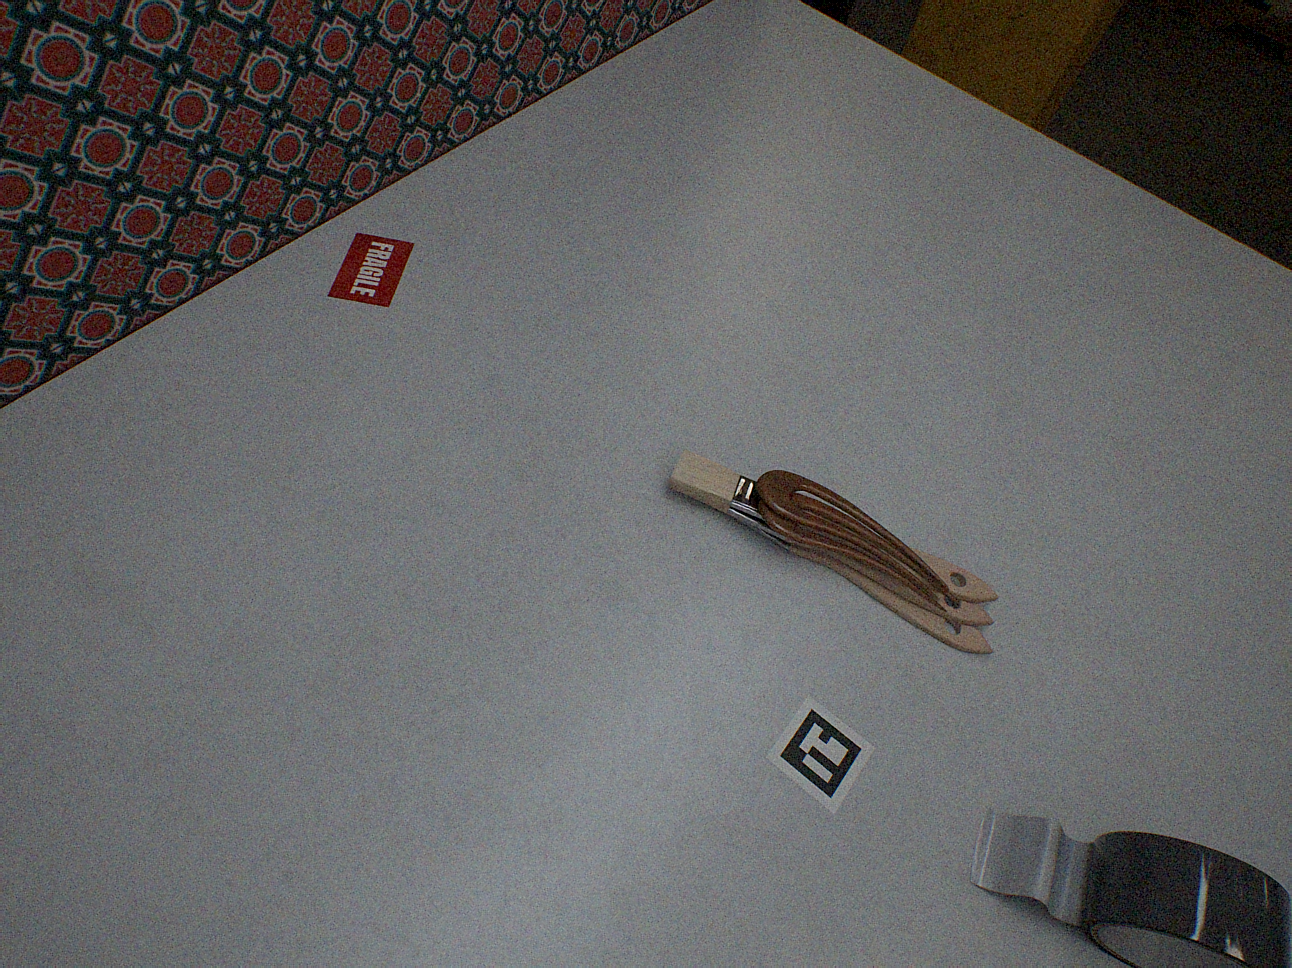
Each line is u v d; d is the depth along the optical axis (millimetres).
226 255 641
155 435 572
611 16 843
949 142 887
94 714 472
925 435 665
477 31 708
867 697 540
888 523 615
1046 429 685
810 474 629
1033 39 1864
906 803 507
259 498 557
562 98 837
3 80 450
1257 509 670
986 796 515
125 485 549
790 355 691
